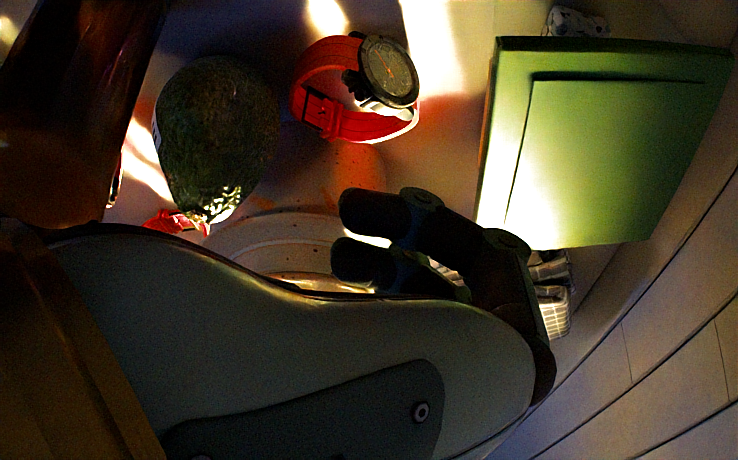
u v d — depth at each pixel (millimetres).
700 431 344
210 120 263
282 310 68
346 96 341
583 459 584
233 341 60
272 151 292
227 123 265
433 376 77
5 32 267
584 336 611
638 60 224
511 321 111
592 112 250
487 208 316
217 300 61
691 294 381
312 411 64
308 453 64
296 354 65
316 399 65
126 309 54
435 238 144
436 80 333
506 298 119
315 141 349
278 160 340
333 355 69
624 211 322
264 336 63
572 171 288
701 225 367
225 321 60
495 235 143
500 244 139
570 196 307
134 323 54
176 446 55
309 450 64
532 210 317
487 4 286
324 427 65
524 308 115
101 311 52
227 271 65
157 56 303
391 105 289
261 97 280
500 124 259
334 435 66
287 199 323
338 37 287
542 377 102
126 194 410
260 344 62
